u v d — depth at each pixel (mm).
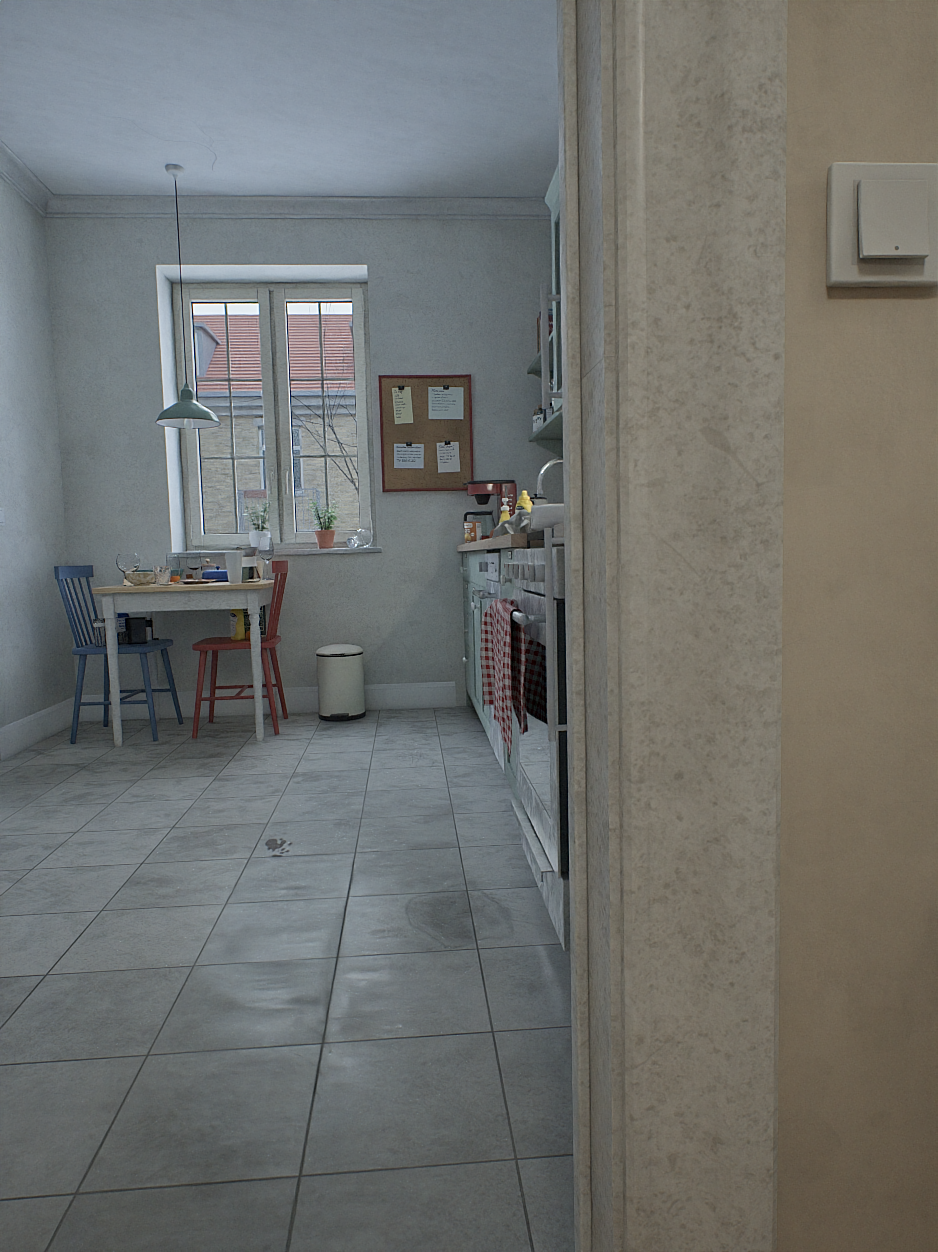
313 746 3590
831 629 583
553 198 2889
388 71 3057
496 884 2041
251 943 1760
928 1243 631
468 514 4117
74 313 4144
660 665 564
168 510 4261
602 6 535
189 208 4117
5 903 2002
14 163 3674
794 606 579
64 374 4165
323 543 4401
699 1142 594
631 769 566
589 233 585
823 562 578
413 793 2841
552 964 1638
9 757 3530
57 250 4112
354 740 3688
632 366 542
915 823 600
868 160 556
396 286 4250
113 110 3272
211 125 3404
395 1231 1000
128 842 2417
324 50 2921
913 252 545
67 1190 1079
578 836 655
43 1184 1090
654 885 577
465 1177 1083
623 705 565
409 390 4286
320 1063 1336
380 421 4282
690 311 543
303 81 3107
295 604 4351
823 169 554
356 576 4362
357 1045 1383
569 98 605
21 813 2727
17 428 3739
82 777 3168
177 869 2195
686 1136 594
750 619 553
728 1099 583
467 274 4271
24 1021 1481
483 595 2702
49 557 4032
